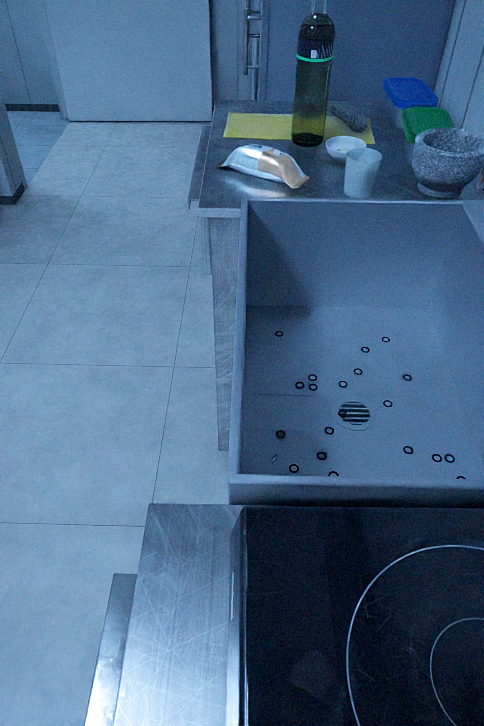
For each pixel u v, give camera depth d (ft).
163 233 8.182
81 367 6.137
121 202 8.853
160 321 6.719
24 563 4.497
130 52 10.378
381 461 2.809
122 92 10.874
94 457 5.259
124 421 5.581
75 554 4.555
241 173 3.635
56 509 4.855
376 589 1.431
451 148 3.470
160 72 10.626
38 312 6.829
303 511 1.594
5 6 10.352
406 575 1.458
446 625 1.366
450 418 3.018
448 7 4.231
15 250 7.828
